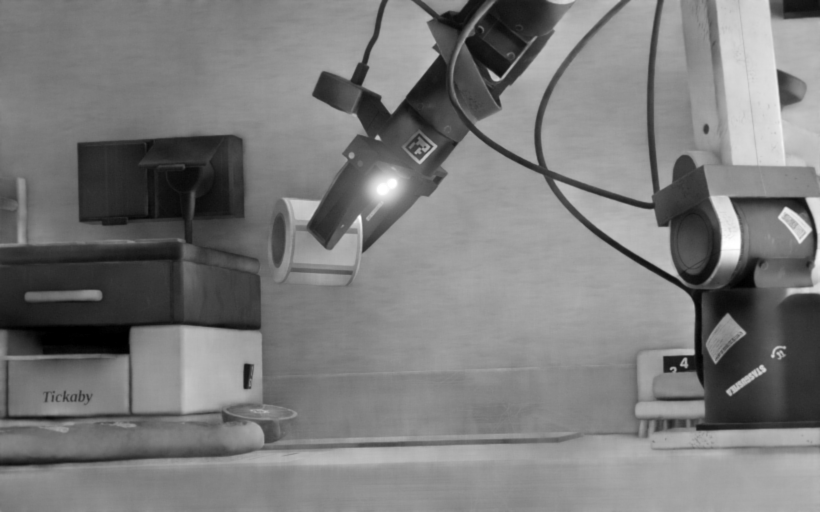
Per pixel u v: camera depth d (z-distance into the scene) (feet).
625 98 6.170
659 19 4.725
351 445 5.348
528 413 6.100
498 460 4.185
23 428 4.752
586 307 6.158
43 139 6.495
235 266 5.933
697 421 5.393
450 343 6.226
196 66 6.418
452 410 6.141
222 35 6.408
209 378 5.636
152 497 4.304
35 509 4.349
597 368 6.070
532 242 6.197
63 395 5.468
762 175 4.597
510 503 4.168
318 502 4.240
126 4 6.469
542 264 6.188
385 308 6.268
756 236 4.525
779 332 4.515
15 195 6.103
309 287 6.315
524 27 5.425
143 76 6.447
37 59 6.513
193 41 6.424
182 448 4.826
